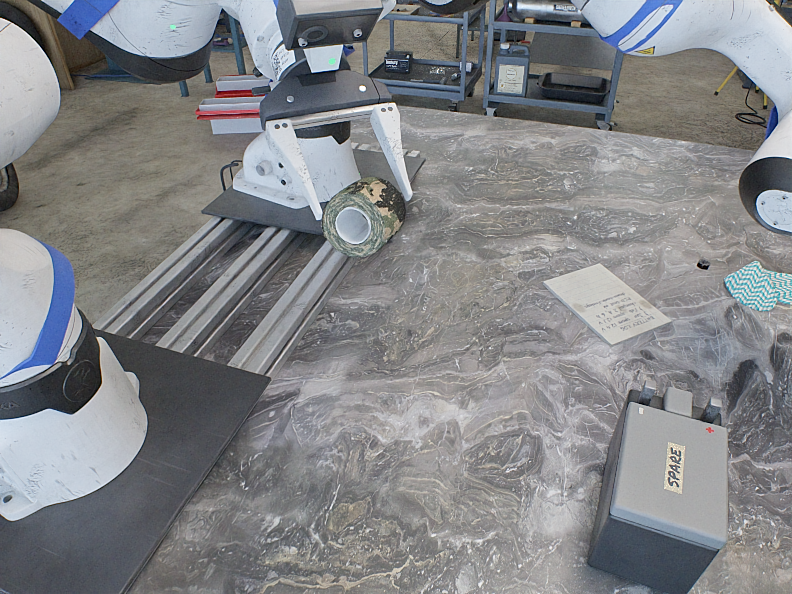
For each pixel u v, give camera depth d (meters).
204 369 0.643
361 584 0.498
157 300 0.770
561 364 0.702
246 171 0.967
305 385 0.684
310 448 0.613
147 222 2.384
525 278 0.839
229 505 0.560
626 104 3.336
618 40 0.510
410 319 0.774
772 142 0.512
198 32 0.494
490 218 0.972
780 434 0.609
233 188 0.978
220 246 0.893
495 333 0.748
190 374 0.637
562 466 0.588
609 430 0.622
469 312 0.782
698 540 0.422
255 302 0.809
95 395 0.504
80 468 0.507
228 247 0.909
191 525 0.544
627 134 1.240
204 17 0.483
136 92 3.695
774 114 0.593
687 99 3.403
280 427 0.636
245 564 0.513
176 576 0.504
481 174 1.099
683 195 1.025
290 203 0.919
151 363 0.652
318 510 0.555
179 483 0.528
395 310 0.789
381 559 0.515
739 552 0.508
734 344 0.722
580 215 0.975
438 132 1.260
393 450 0.609
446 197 1.031
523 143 1.208
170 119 3.292
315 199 0.427
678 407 0.511
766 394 0.655
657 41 0.495
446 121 1.309
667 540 0.437
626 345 0.725
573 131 1.255
